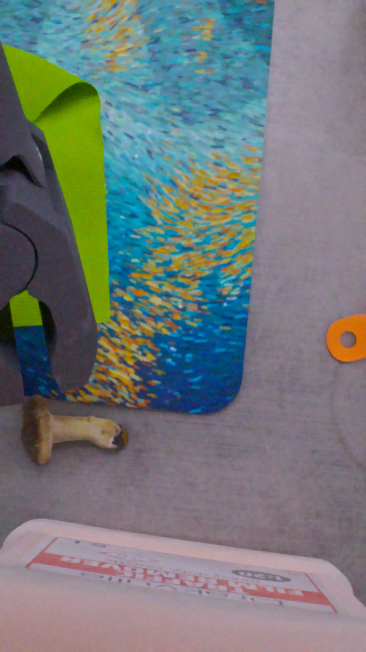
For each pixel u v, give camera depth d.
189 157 0.618
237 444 0.607
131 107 0.620
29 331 0.609
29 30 0.624
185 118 0.620
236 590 0.459
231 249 0.613
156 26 0.624
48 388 0.607
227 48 0.623
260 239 0.616
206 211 0.615
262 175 0.619
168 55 0.623
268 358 0.611
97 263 0.611
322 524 0.603
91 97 0.617
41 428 0.573
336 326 0.609
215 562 0.544
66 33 0.624
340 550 0.602
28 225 0.445
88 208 0.608
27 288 0.468
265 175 0.619
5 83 0.429
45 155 0.507
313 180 0.619
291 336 0.612
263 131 0.619
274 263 0.615
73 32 0.624
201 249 0.613
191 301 0.611
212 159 0.618
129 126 0.619
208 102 0.620
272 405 0.609
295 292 0.614
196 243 0.614
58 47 0.623
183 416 0.608
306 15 0.628
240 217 0.615
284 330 0.612
